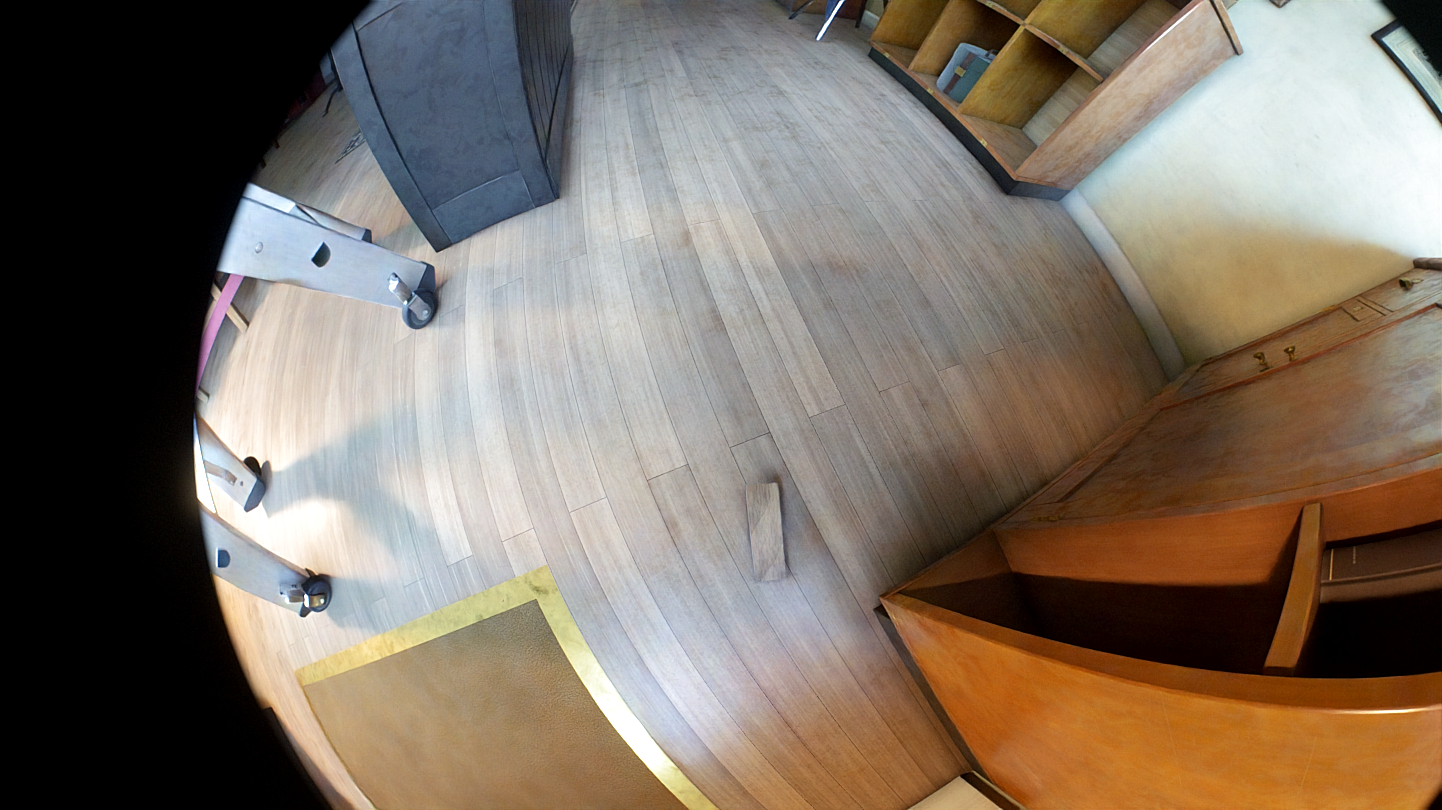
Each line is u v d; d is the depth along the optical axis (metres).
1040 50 0.640
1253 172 0.520
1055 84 0.804
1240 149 0.512
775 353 0.576
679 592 0.439
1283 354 0.471
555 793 0.242
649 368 0.497
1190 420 0.522
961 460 0.651
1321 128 0.254
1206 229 0.742
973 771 0.496
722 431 0.518
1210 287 0.818
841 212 0.705
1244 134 0.472
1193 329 0.925
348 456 0.219
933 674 0.417
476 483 0.351
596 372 0.464
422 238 0.333
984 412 0.697
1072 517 0.421
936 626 0.337
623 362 0.483
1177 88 0.506
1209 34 0.270
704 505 0.483
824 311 0.628
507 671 0.293
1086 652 0.186
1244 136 0.476
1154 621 0.320
